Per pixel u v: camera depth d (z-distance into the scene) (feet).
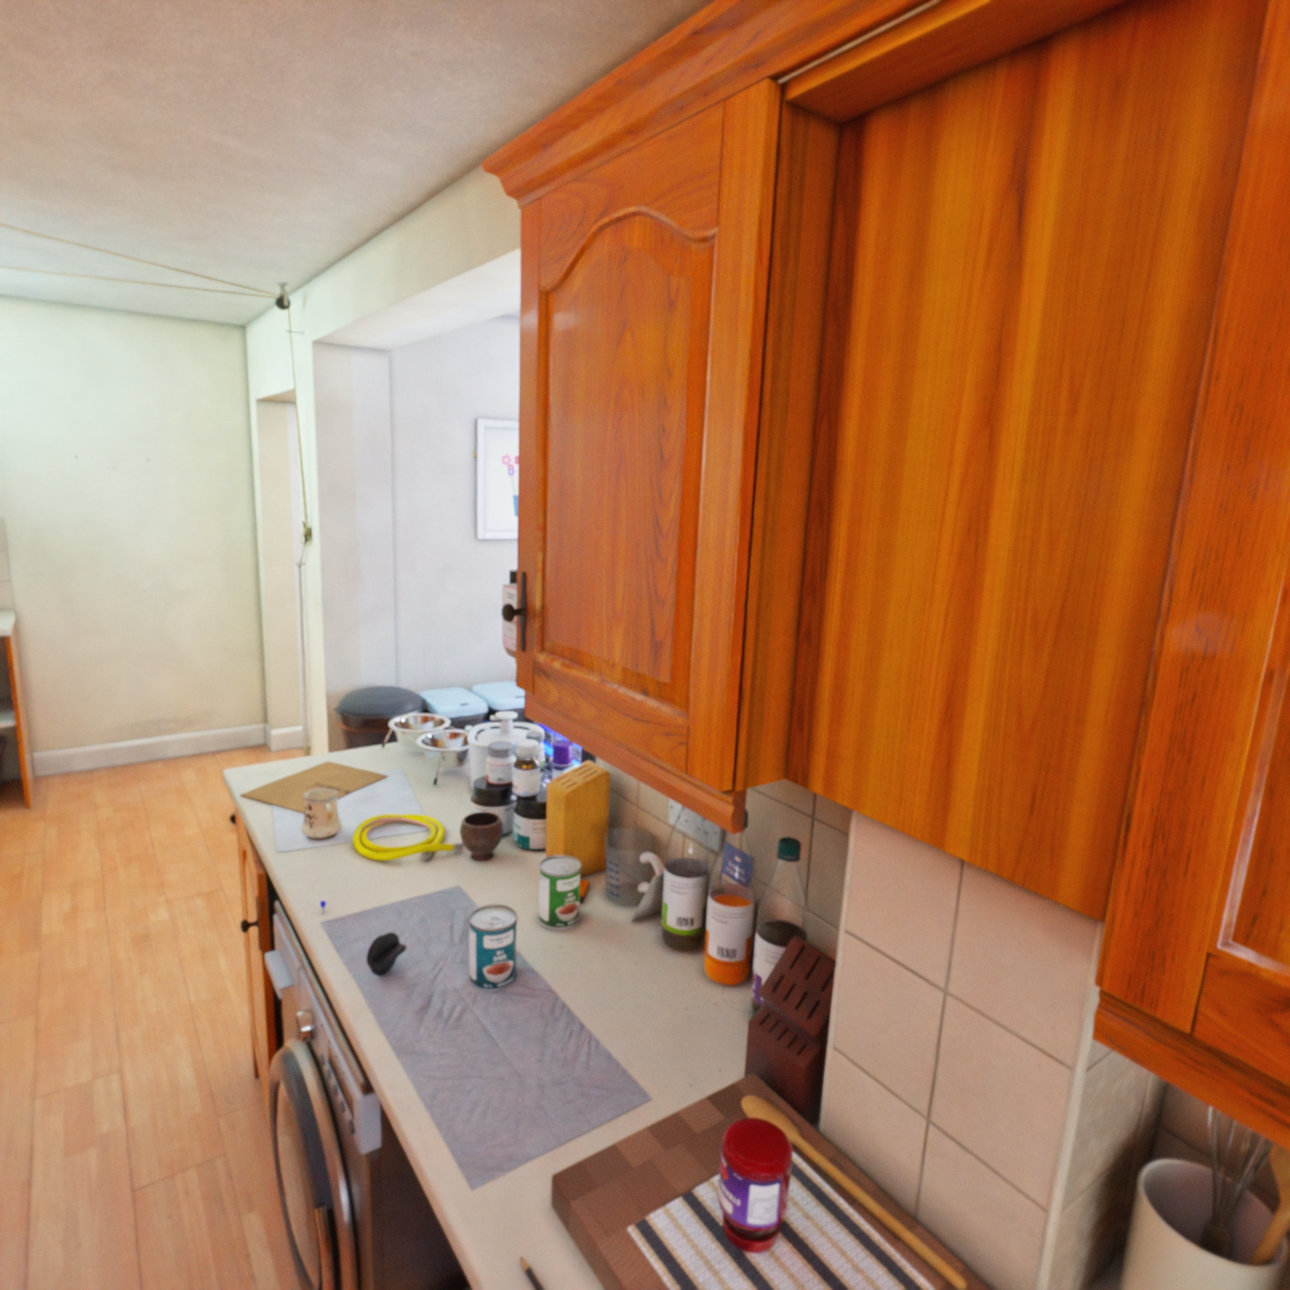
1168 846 1.715
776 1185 2.597
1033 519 2.228
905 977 2.812
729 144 2.614
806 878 4.109
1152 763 1.727
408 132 5.898
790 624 2.967
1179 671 1.670
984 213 2.269
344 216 7.963
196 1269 5.706
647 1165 3.002
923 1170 2.821
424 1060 3.669
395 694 11.780
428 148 6.179
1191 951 1.696
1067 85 2.060
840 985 3.070
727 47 2.523
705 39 2.562
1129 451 2.013
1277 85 1.459
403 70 4.978
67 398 13.462
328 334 10.487
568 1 4.178
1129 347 1.993
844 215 2.663
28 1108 7.042
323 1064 4.379
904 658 2.616
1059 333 2.128
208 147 6.340
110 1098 7.189
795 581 2.938
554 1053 3.747
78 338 13.393
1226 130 1.794
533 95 5.237
